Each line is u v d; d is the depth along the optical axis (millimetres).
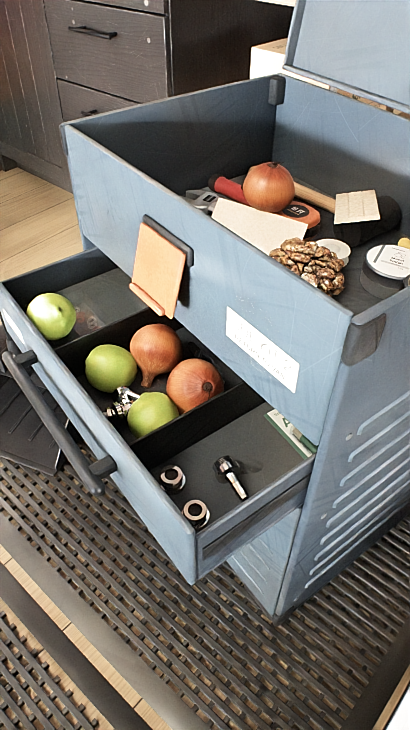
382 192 824
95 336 742
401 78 754
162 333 726
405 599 932
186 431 651
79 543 1017
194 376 661
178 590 953
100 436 598
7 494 1082
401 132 751
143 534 1021
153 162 839
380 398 535
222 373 774
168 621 903
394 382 533
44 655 870
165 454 652
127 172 619
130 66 1388
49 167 1925
